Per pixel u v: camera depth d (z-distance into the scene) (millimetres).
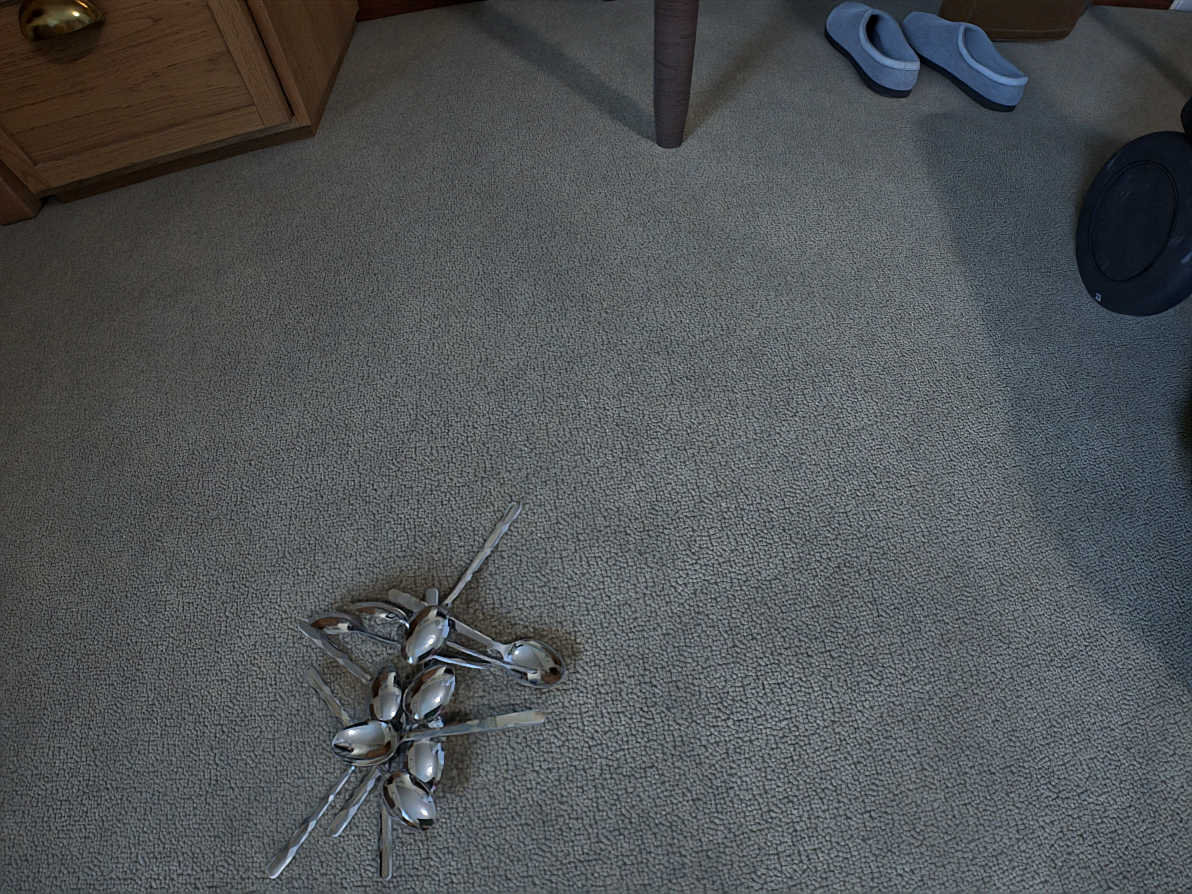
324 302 561
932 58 790
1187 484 435
